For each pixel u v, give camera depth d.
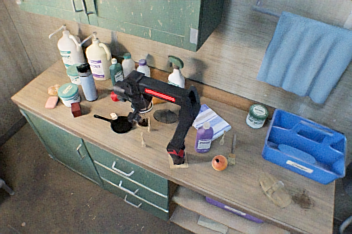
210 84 1.419
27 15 1.761
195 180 1.103
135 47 1.488
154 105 1.425
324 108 1.155
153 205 1.579
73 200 1.914
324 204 1.013
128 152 1.200
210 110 1.386
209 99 1.468
